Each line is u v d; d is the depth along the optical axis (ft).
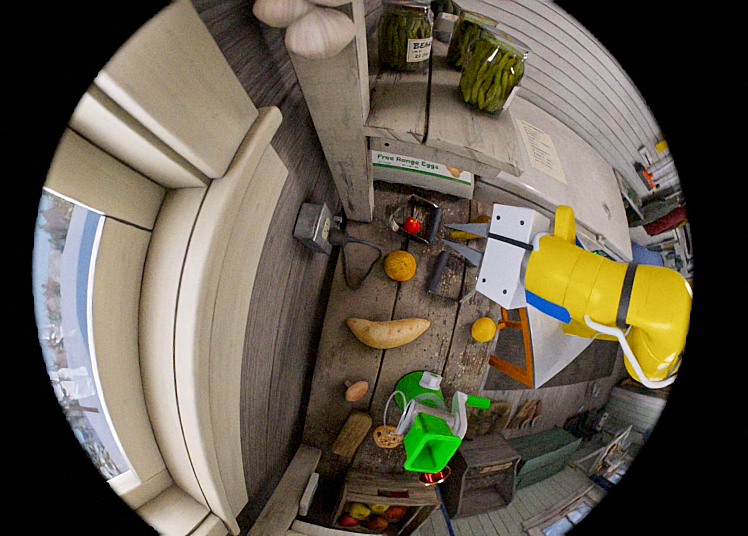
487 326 1.360
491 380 4.022
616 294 0.226
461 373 1.504
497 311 1.550
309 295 1.479
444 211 1.693
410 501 0.972
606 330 0.240
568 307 0.402
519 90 1.695
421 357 1.550
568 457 1.929
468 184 1.475
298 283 1.221
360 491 1.094
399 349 1.571
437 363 1.533
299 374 1.536
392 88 0.674
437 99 0.654
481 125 0.625
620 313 0.200
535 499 1.329
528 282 0.553
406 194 1.734
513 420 3.662
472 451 3.098
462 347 1.535
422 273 1.638
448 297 1.599
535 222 0.557
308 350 1.705
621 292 0.208
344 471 1.417
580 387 3.551
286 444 1.345
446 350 1.542
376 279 1.655
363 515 1.096
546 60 0.836
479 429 3.759
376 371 1.558
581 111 1.185
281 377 1.153
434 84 0.672
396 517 1.057
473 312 1.567
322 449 1.471
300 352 1.484
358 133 0.691
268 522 0.462
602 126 1.047
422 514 0.967
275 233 0.831
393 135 0.668
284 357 1.171
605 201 1.380
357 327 1.478
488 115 0.632
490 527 1.104
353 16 0.208
